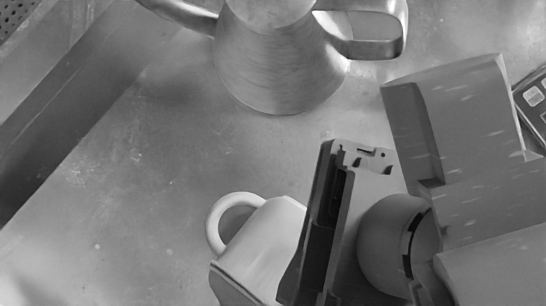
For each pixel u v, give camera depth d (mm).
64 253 714
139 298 705
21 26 728
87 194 721
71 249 714
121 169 723
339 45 684
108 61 798
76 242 715
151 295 705
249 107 727
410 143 404
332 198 504
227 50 671
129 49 818
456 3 734
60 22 725
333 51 677
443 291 348
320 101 715
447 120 377
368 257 480
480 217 382
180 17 687
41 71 719
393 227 461
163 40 870
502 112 378
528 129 705
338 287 488
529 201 382
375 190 495
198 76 733
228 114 727
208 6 743
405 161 412
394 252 454
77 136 857
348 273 490
